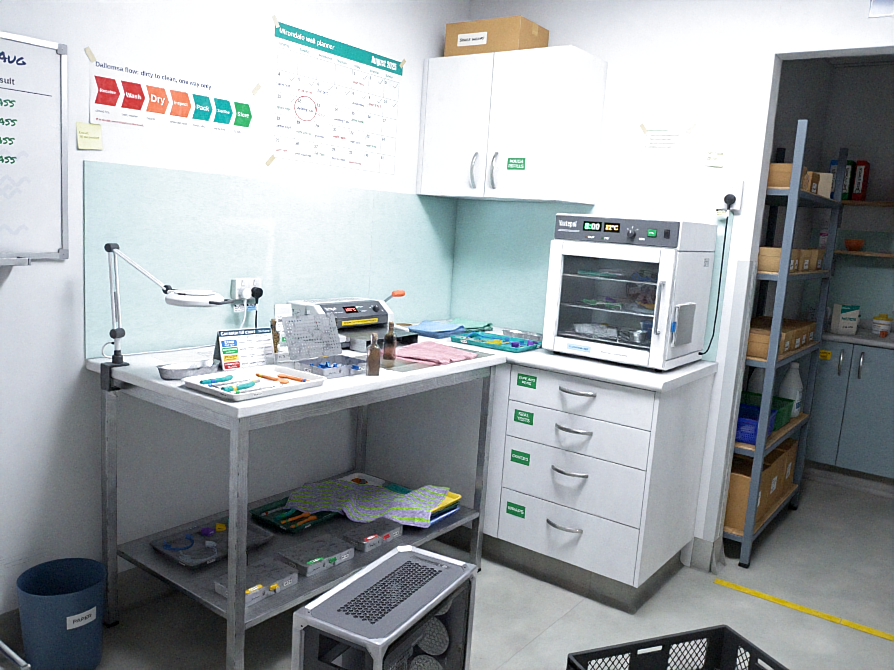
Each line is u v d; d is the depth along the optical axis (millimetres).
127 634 2397
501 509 2995
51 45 2085
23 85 2046
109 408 2319
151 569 2300
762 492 3334
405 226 3433
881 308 4595
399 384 2375
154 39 2341
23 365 2167
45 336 2206
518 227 3522
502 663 2379
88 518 2398
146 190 2389
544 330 2939
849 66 4577
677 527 2942
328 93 2949
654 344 2674
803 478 4453
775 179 3032
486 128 3202
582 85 3042
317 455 3199
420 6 3306
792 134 4079
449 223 3696
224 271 2675
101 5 2193
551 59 2991
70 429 2308
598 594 2835
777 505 3567
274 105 2750
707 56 2944
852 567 3254
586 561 2783
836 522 3776
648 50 3084
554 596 2836
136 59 2304
